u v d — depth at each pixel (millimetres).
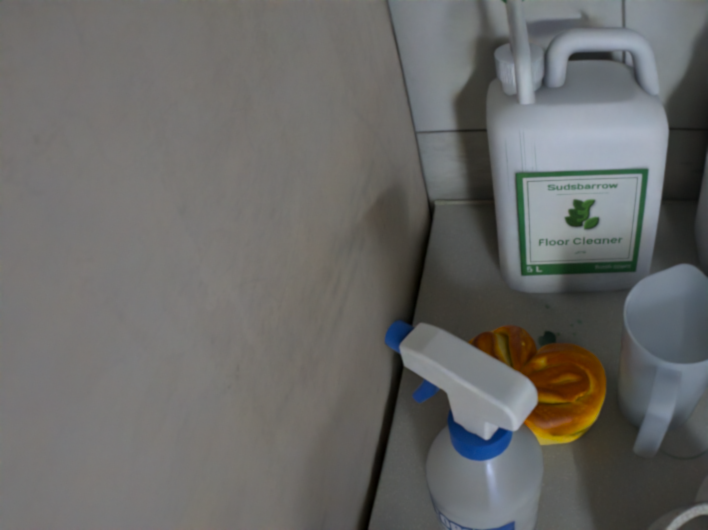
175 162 270
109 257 227
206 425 294
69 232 205
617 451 510
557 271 626
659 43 568
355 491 525
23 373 181
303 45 409
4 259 175
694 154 653
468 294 685
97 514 211
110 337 227
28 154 184
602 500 481
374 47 578
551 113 511
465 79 665
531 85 392
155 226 256
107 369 224
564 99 514
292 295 397
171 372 267
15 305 179
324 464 451
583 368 531
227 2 308
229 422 316
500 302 666
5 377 173
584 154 517
